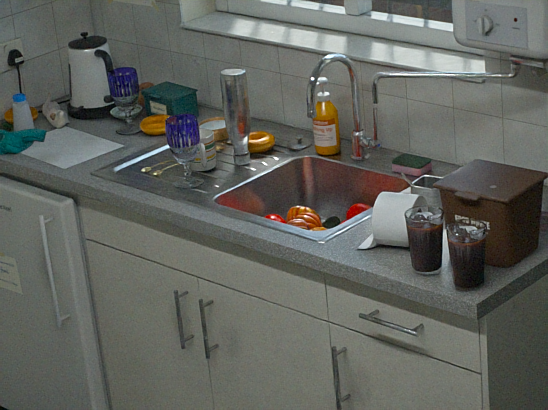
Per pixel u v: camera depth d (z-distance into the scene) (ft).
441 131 12.520
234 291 12.125
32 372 14.504
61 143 13.952
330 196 13.011
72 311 13.595
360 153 12.765
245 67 13.957
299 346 11.787
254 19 14.228
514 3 10.703
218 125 13.767
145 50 14.912
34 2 14.747
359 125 12.698
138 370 13.534
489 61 11.897
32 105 15.000
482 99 12.085
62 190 13.400
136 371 13.563
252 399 12.472
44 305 13.903
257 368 12.273
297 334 11.752
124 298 13.282
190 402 13.130
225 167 13.011
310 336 11.648
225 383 12.661
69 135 14.139
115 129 14.179
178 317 12.556
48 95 14.644
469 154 12.391
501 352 10.500
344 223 11.593
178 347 12.961
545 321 10.855
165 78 14.846
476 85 12.078
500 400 10.626
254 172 12.778
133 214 12.734
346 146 13.128
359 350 11.299
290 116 13.760
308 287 11.458
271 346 12.039
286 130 13.695
